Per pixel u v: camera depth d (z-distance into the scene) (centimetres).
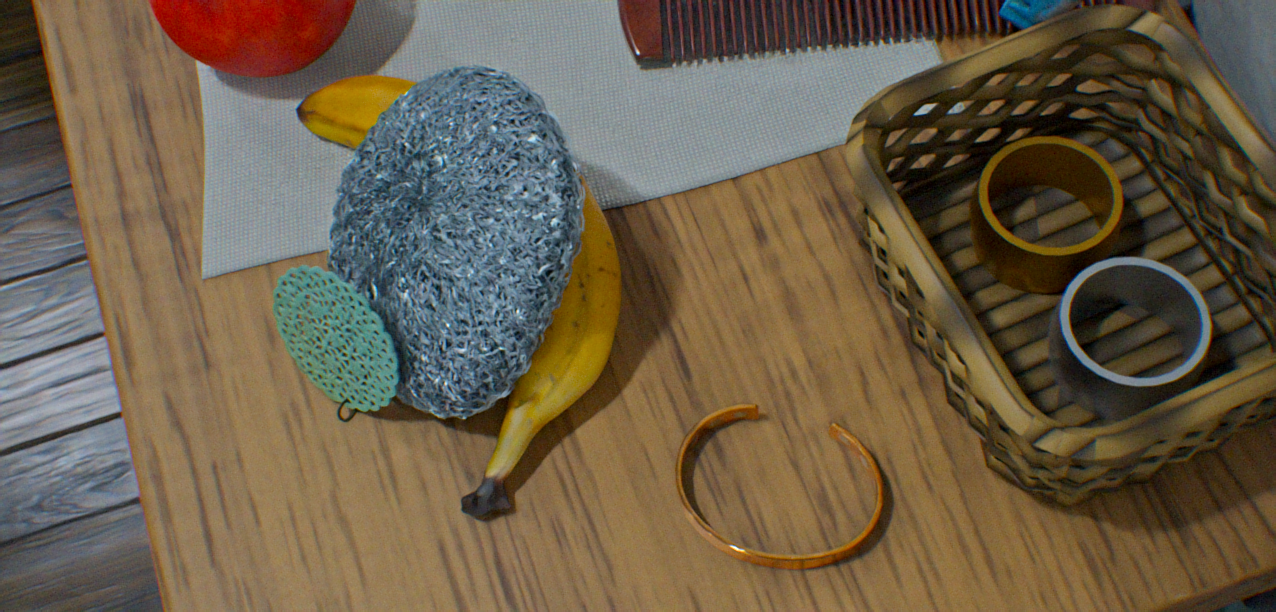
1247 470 50.8
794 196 56.4
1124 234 54.2
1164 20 51.4
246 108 59.5
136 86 60.4
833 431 51.7
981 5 59.0
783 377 53.3
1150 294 52.0
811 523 50.9
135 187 58.3
